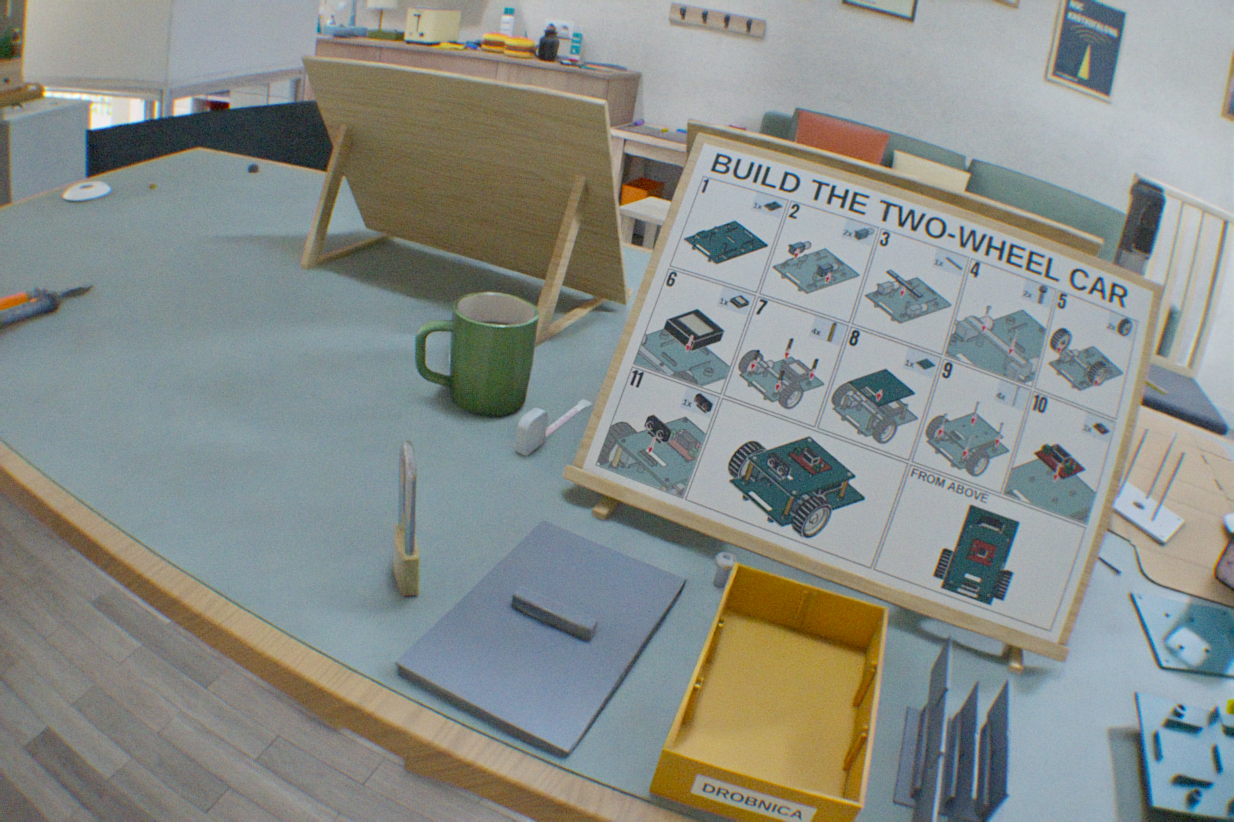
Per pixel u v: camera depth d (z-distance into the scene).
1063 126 3.175
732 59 3.618
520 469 0.715
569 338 0.978
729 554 0.611
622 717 0.485
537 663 0.504
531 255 1.081
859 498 0.627
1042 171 3.292
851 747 0.460
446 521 0.632
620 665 0.514
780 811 0.410
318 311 0.935
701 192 0.703
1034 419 0.598
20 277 0.889
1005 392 0.608
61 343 0.758
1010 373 0.609
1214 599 0.669
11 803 0.886
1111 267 0.597
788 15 3.445
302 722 1.248
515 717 0.460
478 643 0.510
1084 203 3.032
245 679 1.297
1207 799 0.409
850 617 0.562
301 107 2.275
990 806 0.422
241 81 2.807
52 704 1.096
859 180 0.668
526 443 0.725
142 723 1.138
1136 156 3.082
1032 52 3.102
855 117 3.525
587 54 3.844
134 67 2.419
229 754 1.144
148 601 0.512
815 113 3.358
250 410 0.719
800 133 3.266
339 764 1.191
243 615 0.495
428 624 0.528
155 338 0.807
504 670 0.493
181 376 0.748
